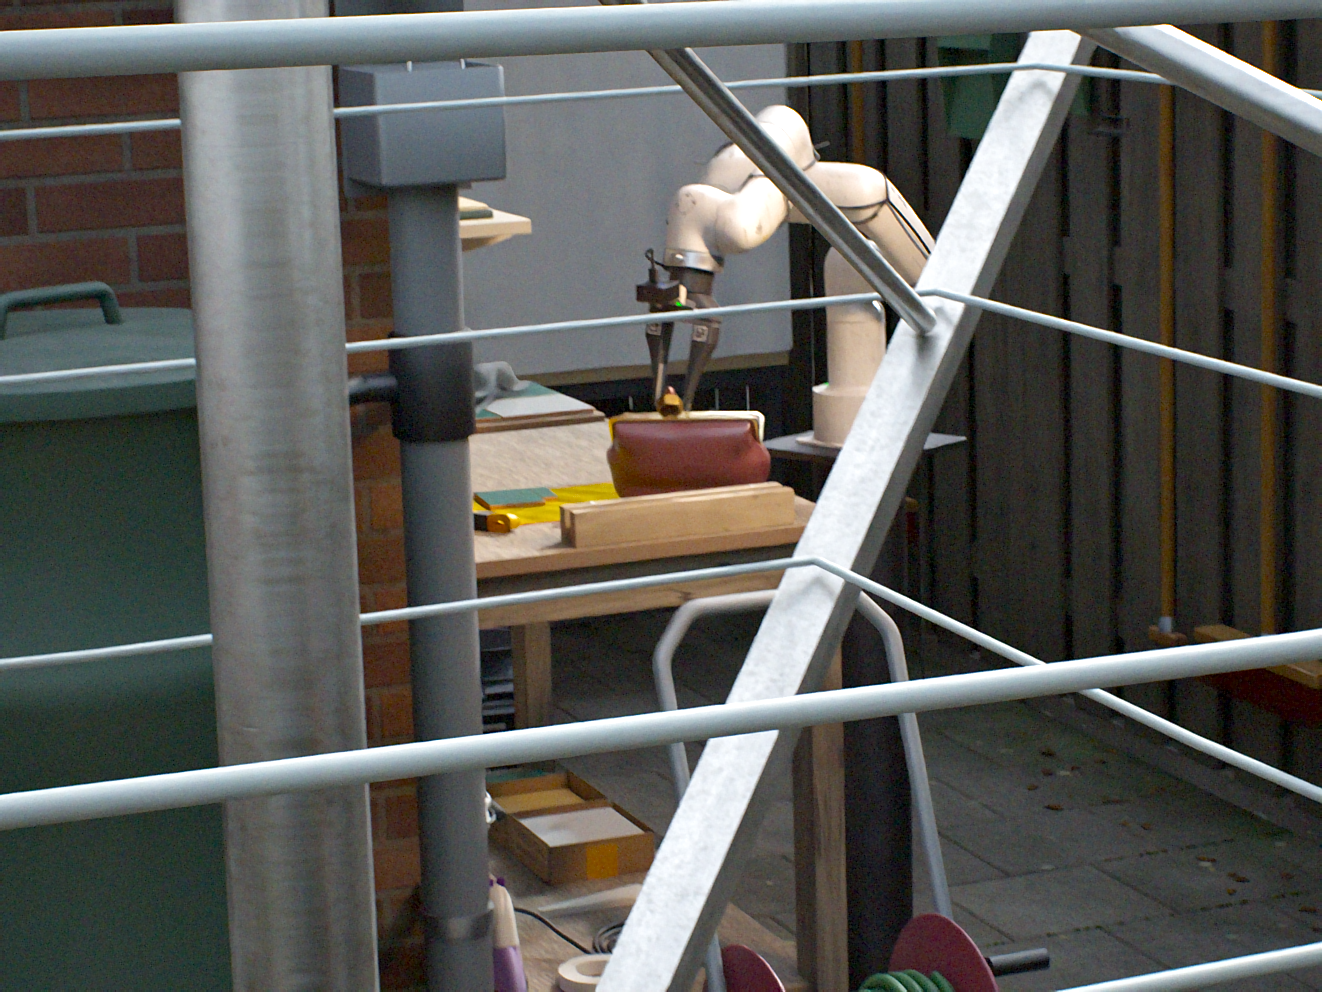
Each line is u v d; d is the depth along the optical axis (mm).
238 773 366
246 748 900
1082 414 6196
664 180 6469
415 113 3482
